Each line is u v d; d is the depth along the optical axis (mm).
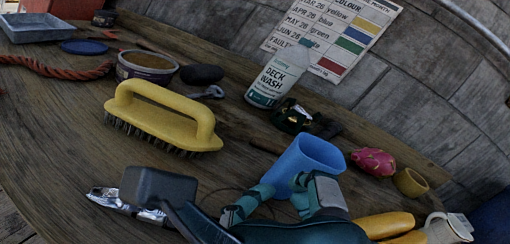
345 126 564
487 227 301
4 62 168
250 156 306
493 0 286
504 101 400
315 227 74
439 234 197
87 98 239
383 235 154
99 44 411
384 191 382
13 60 182
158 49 497
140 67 285
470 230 245
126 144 212
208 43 586
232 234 69
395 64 499
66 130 176
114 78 320
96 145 186
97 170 161
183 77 428
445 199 592
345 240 64
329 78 573
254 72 582
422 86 499
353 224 75
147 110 238
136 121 211
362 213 282
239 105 459
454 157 532
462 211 580
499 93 401
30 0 442
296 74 436
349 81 562
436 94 491
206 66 442
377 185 395
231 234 68
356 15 473
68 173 138
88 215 116
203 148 229
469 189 541
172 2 614
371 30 478
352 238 65
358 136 563
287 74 430
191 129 247
